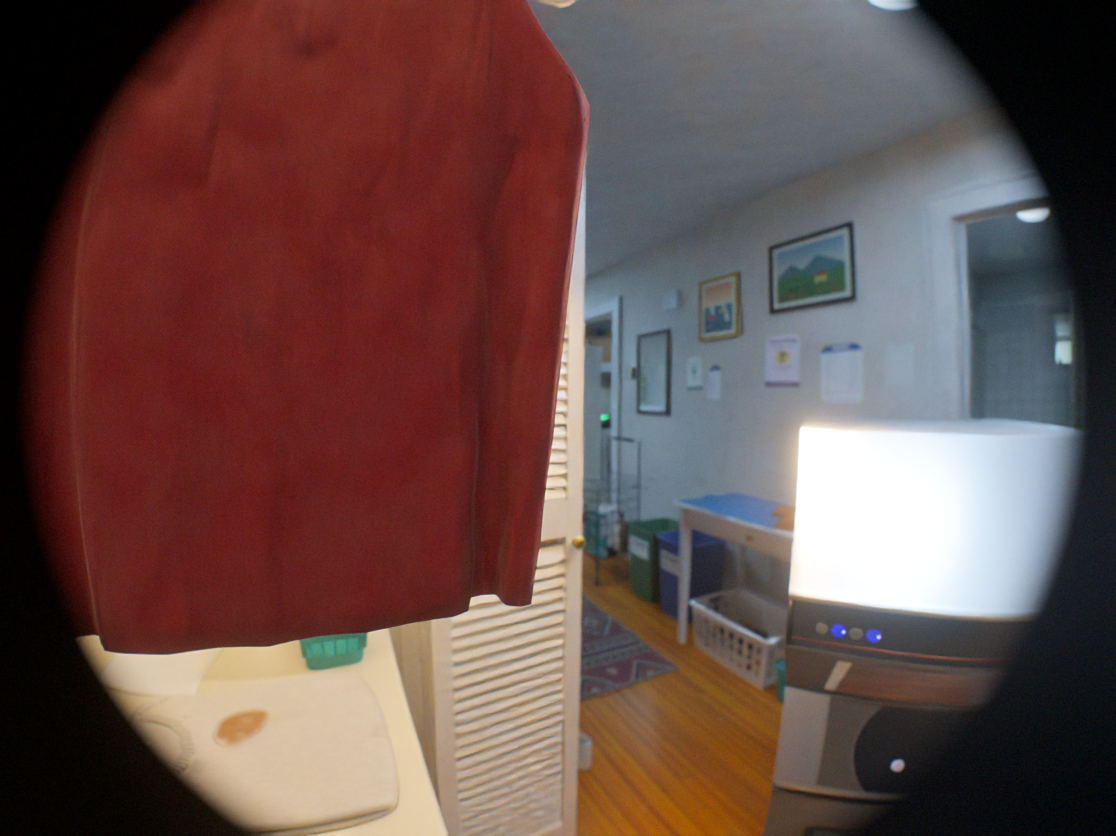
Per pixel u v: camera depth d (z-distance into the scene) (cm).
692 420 306.2
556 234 31.2
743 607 261.7
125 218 20.4
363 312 25.9
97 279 20.0
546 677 109.2
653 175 234.5
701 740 162.5
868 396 200.4
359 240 25.8
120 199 20.2
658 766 150.0
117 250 20.3
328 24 24.5
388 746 45.0
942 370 169.8
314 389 24.6
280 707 48.9
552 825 109.8
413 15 26.6
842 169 208.5
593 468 503.4
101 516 20.0
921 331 178.8
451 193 28.1
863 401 202.4
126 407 20.7
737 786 137.9
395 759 44.9
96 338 20.0
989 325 371.4
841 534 50.9
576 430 112.4
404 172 26.6
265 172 23.4
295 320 24.1
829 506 55.8
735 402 273.1
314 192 24.5
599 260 387.5
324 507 25.0
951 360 166.5
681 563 238.5
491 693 101.8
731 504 230.3
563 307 31.7
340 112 25.1
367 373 26.0
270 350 23.7
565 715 111.2
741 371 269.1
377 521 25.9
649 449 347.8
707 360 294.2
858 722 59.4
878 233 194.3
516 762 104.9
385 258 26.3
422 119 27.0
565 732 111.2
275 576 23.6
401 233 26.6
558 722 111.5
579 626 113.1
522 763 105.4
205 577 22.1
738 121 181.9
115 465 20.4
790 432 238.5
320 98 24.5
